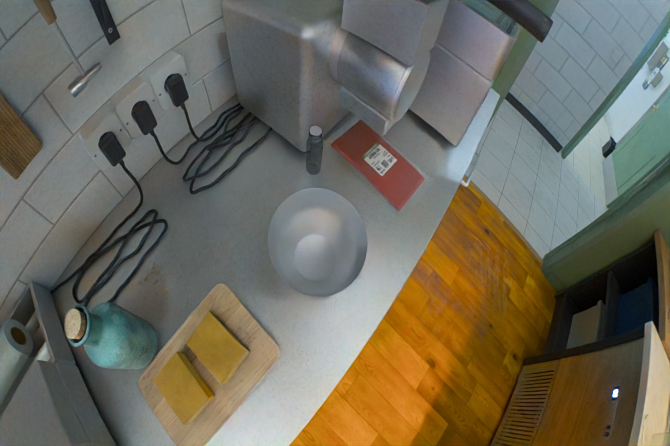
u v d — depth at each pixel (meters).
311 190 0.456
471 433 1.110
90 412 0.357
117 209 0.537
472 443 1.091
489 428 1.108
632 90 1.551
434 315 1.339
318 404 0.407
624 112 1.749
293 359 0.432
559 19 1.099
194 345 0.388
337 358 0.432
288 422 0.398
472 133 0.609
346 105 0.458
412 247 0.496
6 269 0.340
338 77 0.409
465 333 1.297
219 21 0.464
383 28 0.295
